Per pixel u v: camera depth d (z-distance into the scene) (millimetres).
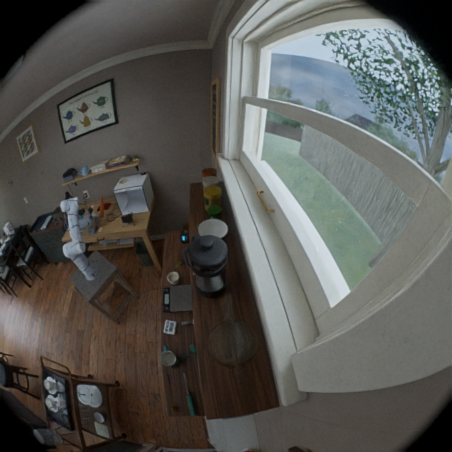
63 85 663
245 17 183
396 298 79
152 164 1711
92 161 1471
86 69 661
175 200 2113
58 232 1589
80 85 785
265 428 419
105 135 1316
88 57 459
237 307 527
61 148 1195
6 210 1258
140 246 2148
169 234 1383
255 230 471
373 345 92
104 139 1344
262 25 210
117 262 2207
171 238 1354
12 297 1351
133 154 1570
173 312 958
